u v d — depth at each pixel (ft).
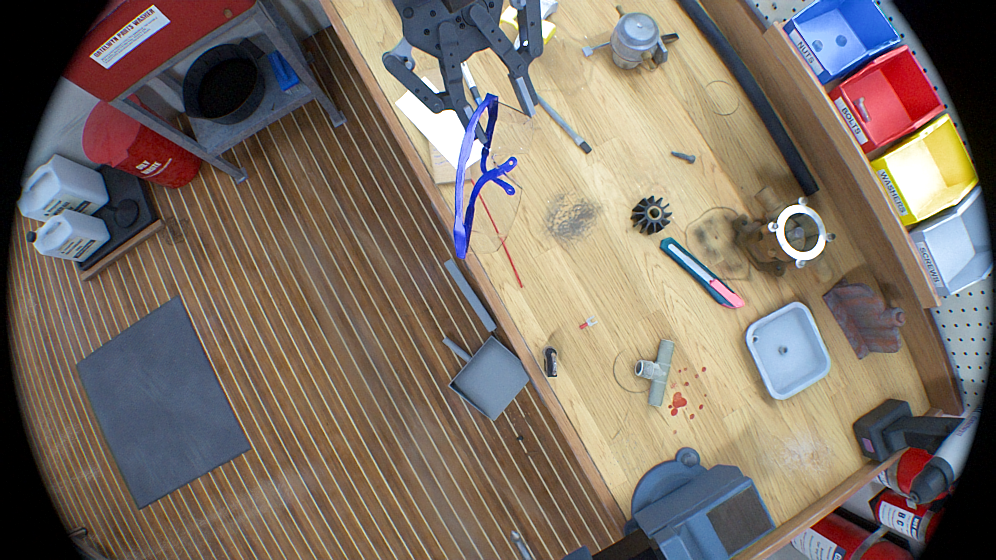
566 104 2.274
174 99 5.084
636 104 2.273
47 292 5.191
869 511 3.280
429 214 5.239
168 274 5.199
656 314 2.189
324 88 5.367
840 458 2.126
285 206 5.255
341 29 2.316
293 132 5.327
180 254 5.217
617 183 2.241
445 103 1.142
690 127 2.263
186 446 5.026
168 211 5.261
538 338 2.182
